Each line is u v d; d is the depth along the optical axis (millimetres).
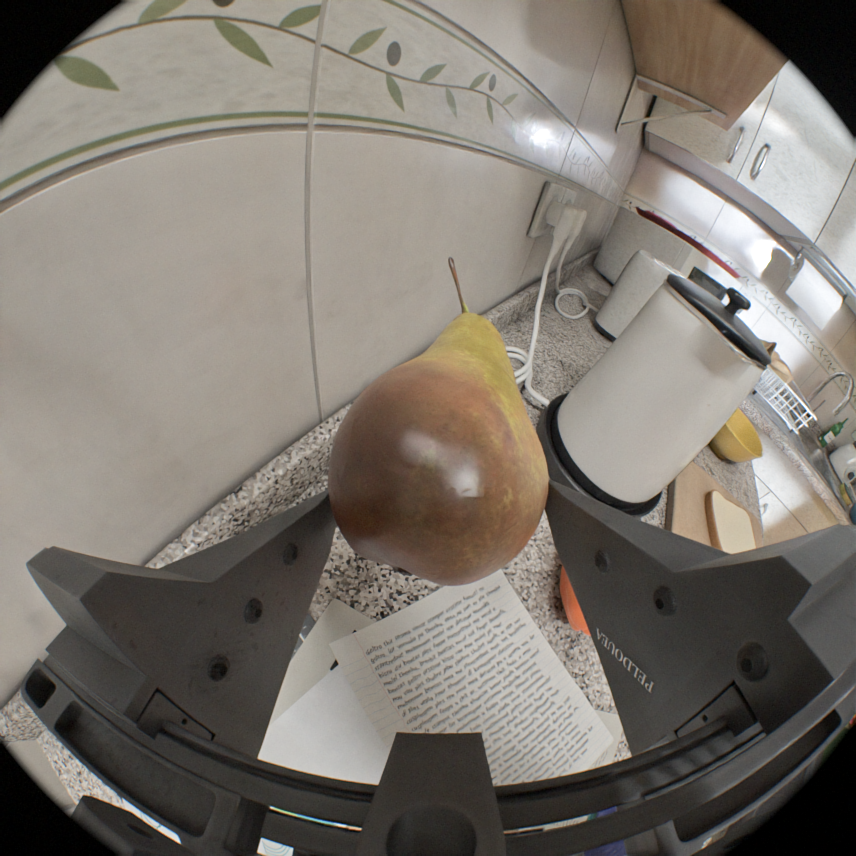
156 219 69
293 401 201
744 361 133
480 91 130
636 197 870
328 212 129
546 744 146
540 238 411
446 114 130
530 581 235
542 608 221
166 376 110
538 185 289
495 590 226
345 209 136
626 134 443
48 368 59
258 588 57
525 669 187
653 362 197
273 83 62
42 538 73
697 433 192
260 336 146
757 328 797
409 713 156
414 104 111
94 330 71
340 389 241
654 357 196
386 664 177
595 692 175
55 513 78
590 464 267
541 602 224
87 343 70
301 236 127
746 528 271
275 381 176
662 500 315
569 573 76
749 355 148
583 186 424
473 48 97
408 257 206
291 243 126
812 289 460
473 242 264
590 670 188
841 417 592
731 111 179
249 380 157
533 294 507
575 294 676
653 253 643
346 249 156
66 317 58
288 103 73
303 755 124
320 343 190
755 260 667
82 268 55
